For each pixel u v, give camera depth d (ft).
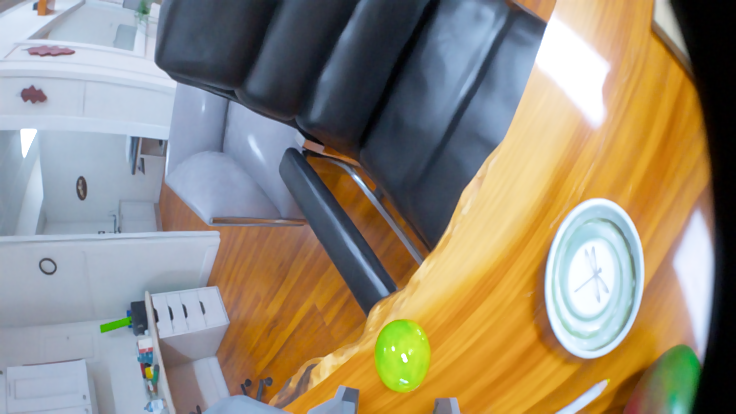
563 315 0.359
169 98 3.975
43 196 9.003
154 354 5.361
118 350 6.063
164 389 4.738
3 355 3.193
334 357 0.998
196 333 6.338
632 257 0.196
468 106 1.179
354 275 1.199
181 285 7.605
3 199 5.841
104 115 3.338
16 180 7.222
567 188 0.372
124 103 3.473
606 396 0.231
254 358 6.090
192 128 3.467
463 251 0.615
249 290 6.135
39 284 4.035
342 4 1.103
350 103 1.473
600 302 0.279
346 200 3.921
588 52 0.253
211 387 7.229
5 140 5.458
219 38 0.992
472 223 0.593
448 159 1.314
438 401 0.409
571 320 0.342
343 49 1.280
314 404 1.071
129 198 13.276
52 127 2.692
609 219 0.256
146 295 5.829
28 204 8.438
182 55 0.981
